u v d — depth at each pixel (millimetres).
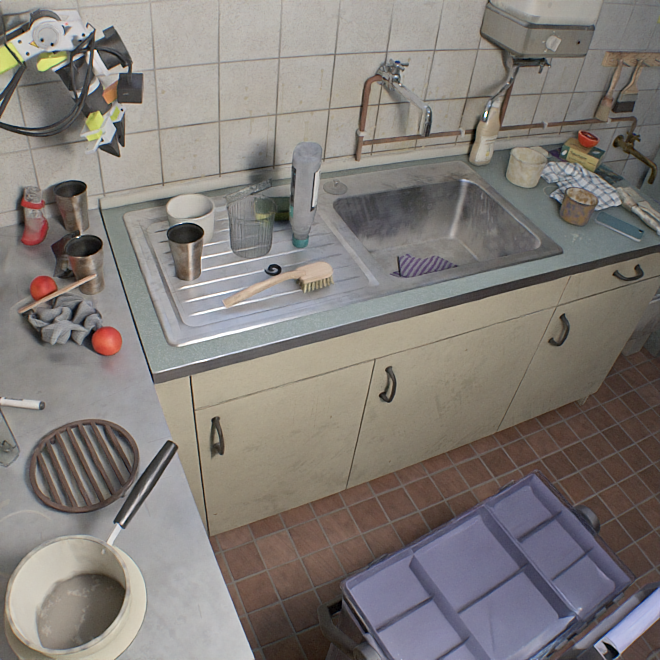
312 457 1625
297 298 1302
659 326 2419
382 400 1579
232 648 769
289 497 1728
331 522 1876
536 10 1397
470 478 2044
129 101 1062
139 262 1328
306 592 1703
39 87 1211
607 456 2163
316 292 1322
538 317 1648
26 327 1155
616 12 1747
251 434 1426
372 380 1493
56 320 1115
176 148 1462
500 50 1671
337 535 1845
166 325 1193
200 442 1360
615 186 1851
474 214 1783
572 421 2271
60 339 1097
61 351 1120
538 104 1884
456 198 1789
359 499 1946
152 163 1461
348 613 1020
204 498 1542
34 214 1335
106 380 1081
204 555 863
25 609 723
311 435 1545
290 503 1757
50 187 1379
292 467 1616
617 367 2515
